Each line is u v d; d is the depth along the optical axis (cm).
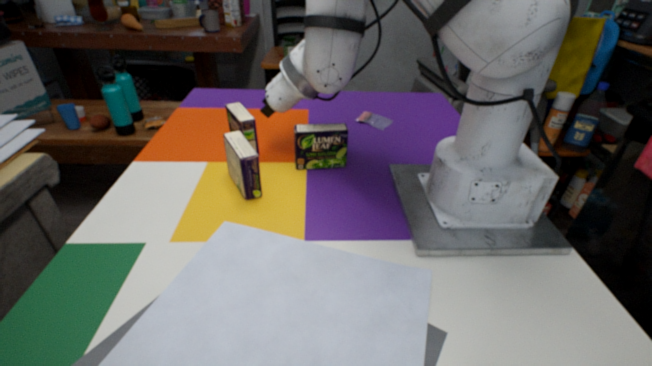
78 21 174.9
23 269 48.6
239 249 42.6
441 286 39.3
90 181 200.8
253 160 47.6
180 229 45.3
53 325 33.6
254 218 47.7
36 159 50.4
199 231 45.2
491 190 42.4
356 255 42.6
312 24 43.1
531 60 28.6
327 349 32.6
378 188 54.7
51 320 34.1
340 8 42.1
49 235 52.9
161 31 171.2
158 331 33.4
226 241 43.7
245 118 57.2
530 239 44.3
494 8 26.8
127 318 34.5
